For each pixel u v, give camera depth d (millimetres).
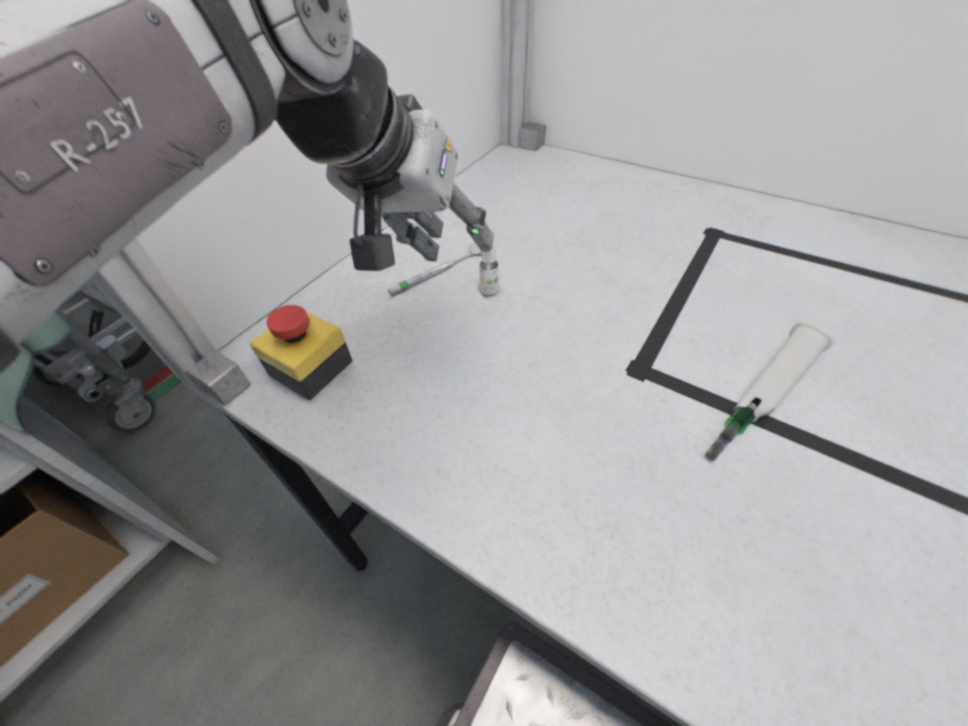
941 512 368
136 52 141
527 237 651
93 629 948
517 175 778
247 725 858
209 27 162
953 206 599
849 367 472
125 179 142
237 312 522
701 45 631
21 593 783
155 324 409
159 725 863
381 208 314
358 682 897
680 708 290
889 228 635
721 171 722
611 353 496
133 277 386
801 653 308
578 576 345
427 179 300
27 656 820
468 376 481
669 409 444
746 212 675
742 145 683
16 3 124
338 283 595
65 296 139
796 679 298
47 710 884
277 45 191
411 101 315
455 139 740
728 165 711
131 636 965
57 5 129
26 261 121
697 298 551
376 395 469
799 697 292
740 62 620
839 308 531
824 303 538
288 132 261
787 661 305
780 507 375
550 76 769
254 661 927
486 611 974
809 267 584
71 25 129
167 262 433
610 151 798
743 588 336
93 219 135
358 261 315
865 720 283
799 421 430
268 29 186
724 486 389
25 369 656
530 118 838
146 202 151
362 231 642
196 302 474
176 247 435
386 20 533
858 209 657
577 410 447
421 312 552
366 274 606
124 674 920
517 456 416
